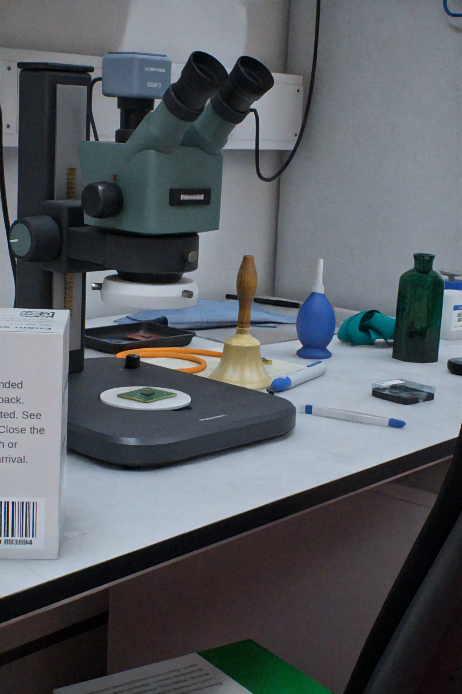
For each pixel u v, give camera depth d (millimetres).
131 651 1767
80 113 1282
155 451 1094
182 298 1187
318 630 1541
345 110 2082
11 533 869
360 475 1138
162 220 1145
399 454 1199
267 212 2188
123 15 1833
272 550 1573
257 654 1158
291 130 2081
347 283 2122
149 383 1313
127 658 1774
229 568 1625
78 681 1998
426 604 764
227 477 1095
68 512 980
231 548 1618
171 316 1769
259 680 1105
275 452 1184
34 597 829
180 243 1175
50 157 1266
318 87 2113
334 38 2079
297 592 1555
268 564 1580
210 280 2094
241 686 1091
